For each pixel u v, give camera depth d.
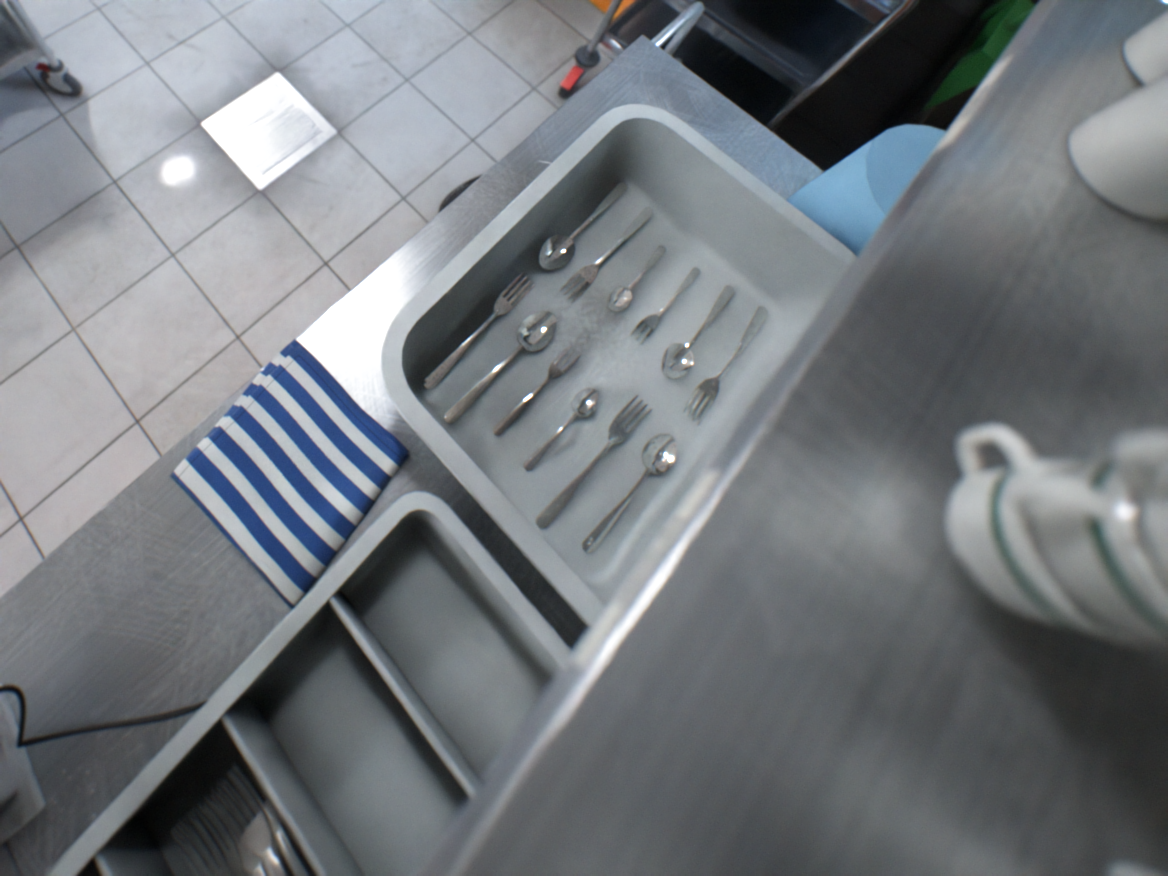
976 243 0.376
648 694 0.265
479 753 0.640
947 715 0.267
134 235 1.813
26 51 1.807
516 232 0.804
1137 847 0.250
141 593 0.689
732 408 0.807
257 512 0.726
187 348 1.672
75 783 0.614
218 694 0.576
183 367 1.649
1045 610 0.254
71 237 1.799
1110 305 0.362
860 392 0.330
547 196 0.809
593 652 0.276
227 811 0.588
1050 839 0.250
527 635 0.637
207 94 2.056
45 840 0.594
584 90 1.050
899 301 0.355
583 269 0.892
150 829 0.600
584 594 0.596
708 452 0.770
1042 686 0.274
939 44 2.351
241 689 0.579
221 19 2.208
